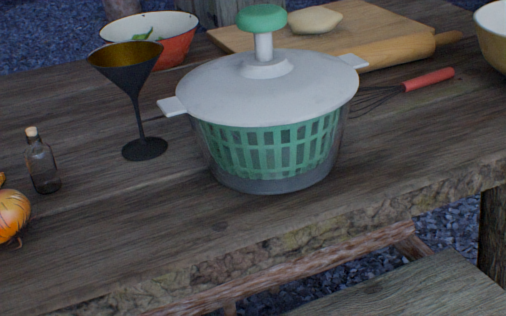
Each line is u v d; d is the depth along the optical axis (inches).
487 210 43.15
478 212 78.72
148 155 37.51
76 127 42.30
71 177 36.41
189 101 31.51
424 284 43.34
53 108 45.48
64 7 184.16
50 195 34.83
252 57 32.96
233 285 51.84
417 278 43.93
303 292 69.32
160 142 38.71
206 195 33.47
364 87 40.61
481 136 36.57
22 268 29.26
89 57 35.36
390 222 32.38
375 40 50.05
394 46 45.66
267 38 31.69
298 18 52.10
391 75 45.60
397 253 73.40
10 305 27.03
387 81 44.72
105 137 40.60
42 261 29.61
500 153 34.81
